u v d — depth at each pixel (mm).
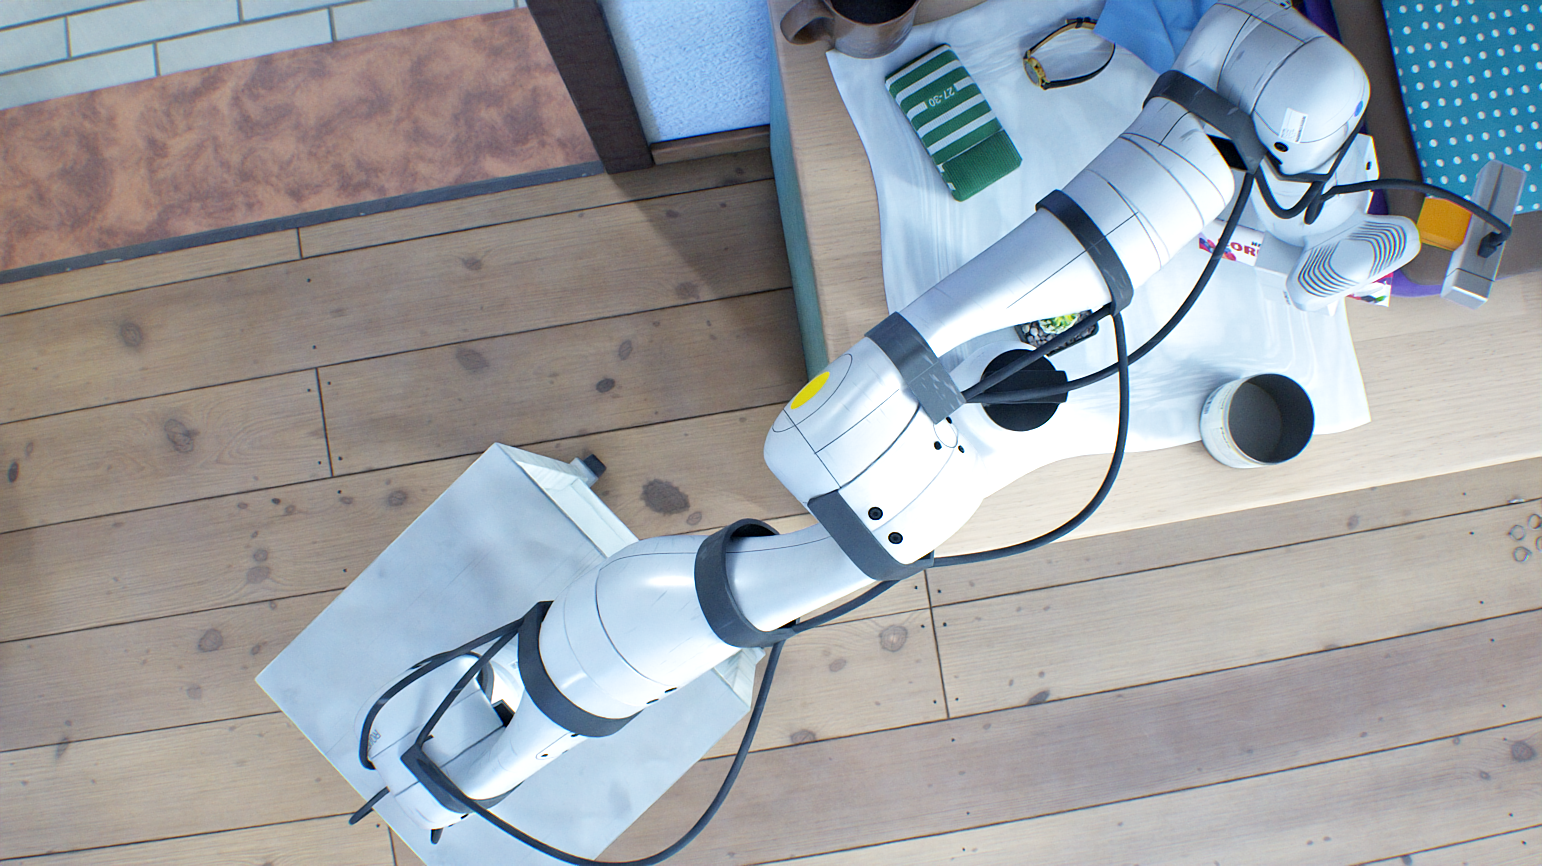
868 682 2149
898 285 1285
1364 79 903
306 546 2156
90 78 2183
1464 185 1202
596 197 2175
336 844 2140
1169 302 1285
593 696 1043
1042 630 2151
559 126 2173
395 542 1469
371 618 1466
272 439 2162
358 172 2171
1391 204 1225
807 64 1293
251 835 2140
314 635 1466
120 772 2144
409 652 1465
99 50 2184
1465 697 2147
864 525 915
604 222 2174
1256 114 913
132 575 2155
